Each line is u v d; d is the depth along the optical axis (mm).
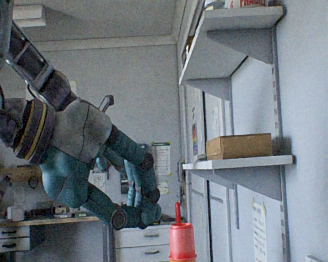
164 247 3537
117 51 4095
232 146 925
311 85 819
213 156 1026
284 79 977
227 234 1704
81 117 592
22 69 928
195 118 2940
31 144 550
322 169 782
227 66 1408
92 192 628
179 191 4013
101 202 636
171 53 4115
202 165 1054
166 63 4105
